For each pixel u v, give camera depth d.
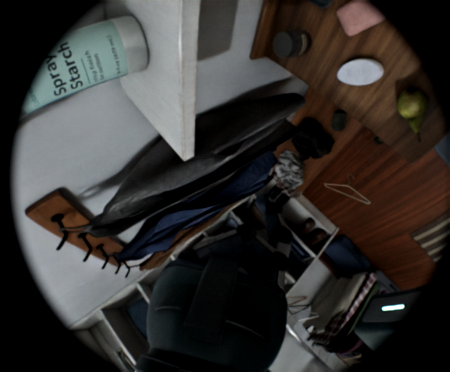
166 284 0.100
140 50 0.186
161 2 0.139
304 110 0.990
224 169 0.571
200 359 0.069
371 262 1.696
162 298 0.094
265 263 0.121
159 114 0.263
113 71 0.183
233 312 0.080
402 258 1.417
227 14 0.377
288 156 1.193
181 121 0.222
